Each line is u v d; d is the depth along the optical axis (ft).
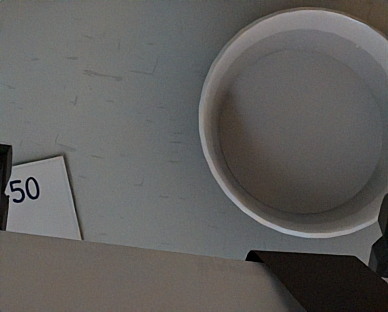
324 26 1.364
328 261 0.419
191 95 1.411
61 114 1.387
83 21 1.408
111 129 1.392
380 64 1.375
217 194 1.396
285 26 1.357
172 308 0.375
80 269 0.390
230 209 1.395
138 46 1.412
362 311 0.359
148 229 1.379
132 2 1.420
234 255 1.387
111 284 0.384
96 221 1.373
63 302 0.369
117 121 1.395
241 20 1.433
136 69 1.407
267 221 1.295
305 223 1.335
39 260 0.392
